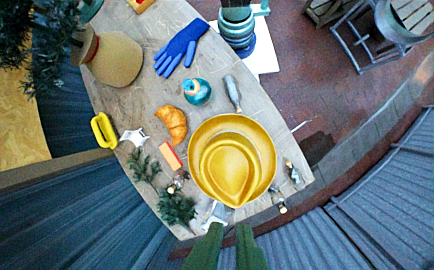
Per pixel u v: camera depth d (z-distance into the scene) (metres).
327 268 0.561
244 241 0.061
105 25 0.366
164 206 0.408
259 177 0.244
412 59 0.665
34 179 0.152
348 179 1.069
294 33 0.969
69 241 0.225
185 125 0.360
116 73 0.288
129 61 0.299
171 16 0.326
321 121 1.055
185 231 0.431
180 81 0.353
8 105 0.126
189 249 1.528
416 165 0.531
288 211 1.225
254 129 0.337
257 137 0.341
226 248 1.391
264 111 0.331
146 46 0.352
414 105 0.757
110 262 0.292
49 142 0.314
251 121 0.325
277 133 0.333
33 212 0.172
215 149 0.268
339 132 1.034
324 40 0.924
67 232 0.236
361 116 0.962
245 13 0.272
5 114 0.117
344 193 1.042
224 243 1.412
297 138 1.116
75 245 0.233
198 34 0.311
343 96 0.977
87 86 0.418
